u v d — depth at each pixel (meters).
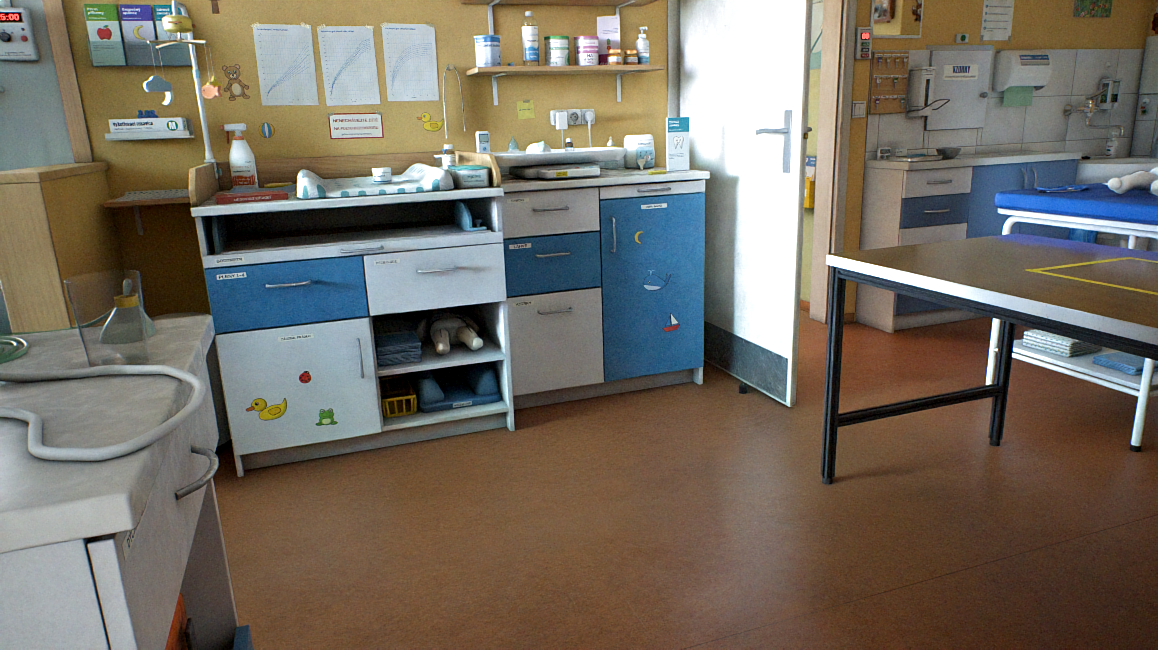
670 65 3.455
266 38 2.897
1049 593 1.776
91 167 2.588
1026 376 3.211
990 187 3.878
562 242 2.881
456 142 3.228
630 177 2.889
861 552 1.971
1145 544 1.958
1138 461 2.413
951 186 3.792
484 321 3.037
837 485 2.331
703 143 3.328
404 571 1.962
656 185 2.956
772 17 2.751
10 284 2.103
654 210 2.978
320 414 2.564
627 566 1.948
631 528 2.129
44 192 2.134
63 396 0.751
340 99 3.035
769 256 2.952
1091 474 2.340
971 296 1.722
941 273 1.867
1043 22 4.125
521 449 2.675
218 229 2.431
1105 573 1.844
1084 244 2.183
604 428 2.831
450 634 1.712
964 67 3.991
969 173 3.811
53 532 0.529
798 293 2.854
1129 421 2.718
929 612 1.725
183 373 0.780
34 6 2.638
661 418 2.906
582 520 2.182
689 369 3.283
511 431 2.836
